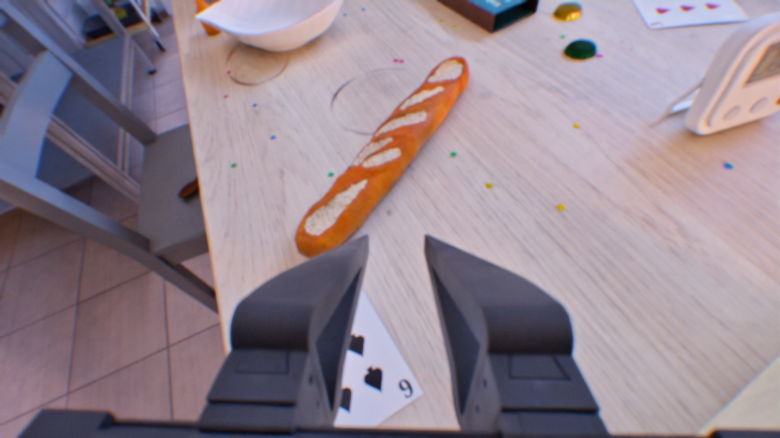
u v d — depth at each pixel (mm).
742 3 314
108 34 1932
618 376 170
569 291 196
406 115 262
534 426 59
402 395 180
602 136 254
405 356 192
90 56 1686
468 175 255
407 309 206
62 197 507
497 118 282
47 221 1418
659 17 320
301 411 67
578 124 264
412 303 208
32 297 1208
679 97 232
